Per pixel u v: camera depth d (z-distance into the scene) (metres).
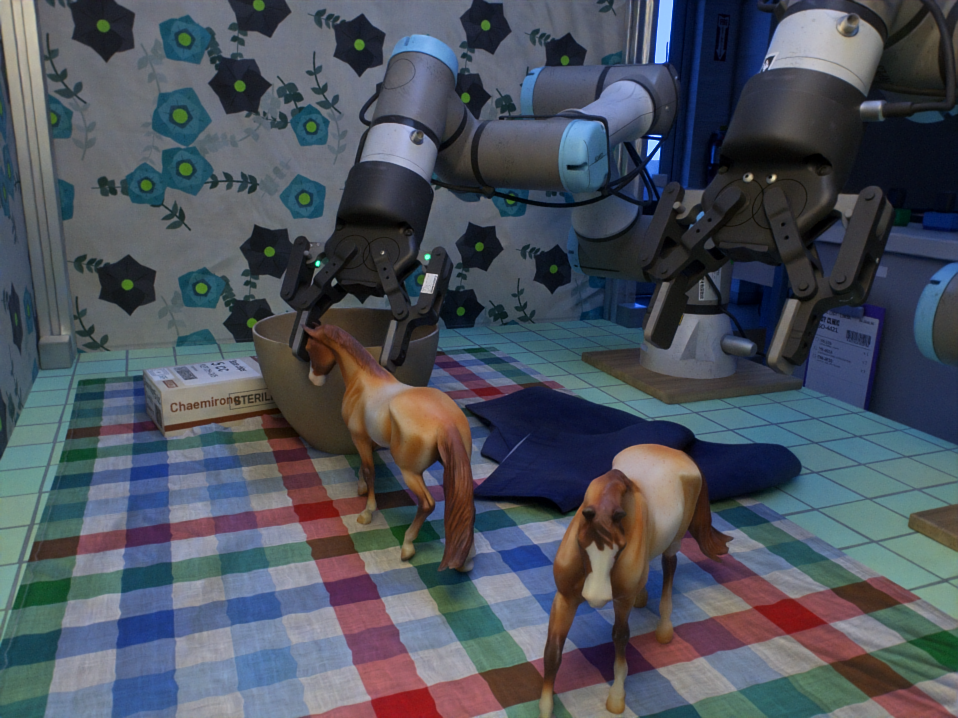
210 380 0.816
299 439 0.799
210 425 0.812
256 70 1.087
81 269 1.069
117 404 0.888
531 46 1.228
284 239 1.162
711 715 0.424
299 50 1.101
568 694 0.437
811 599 0.537
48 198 0.997
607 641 0.485
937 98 0.520
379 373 0.588
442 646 0.476
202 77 1.063
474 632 0.490
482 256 1.290
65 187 1.036
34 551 0.570
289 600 0.519
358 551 0.583
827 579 0.563
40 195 1.001
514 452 0.753
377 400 0.572
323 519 0.632
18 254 0.926
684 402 0.952
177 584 0.534
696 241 0.468
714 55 5.399
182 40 1.042
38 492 0.666
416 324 0.626
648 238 0.500
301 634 0.484
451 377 1.028
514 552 0.589
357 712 0.419
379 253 0.631
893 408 1.478
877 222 0.408
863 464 0.779
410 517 0.639
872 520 0.659
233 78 1.078
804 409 0.942
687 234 0.474
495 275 1.308
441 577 0.552
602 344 1.228
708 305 1.004
